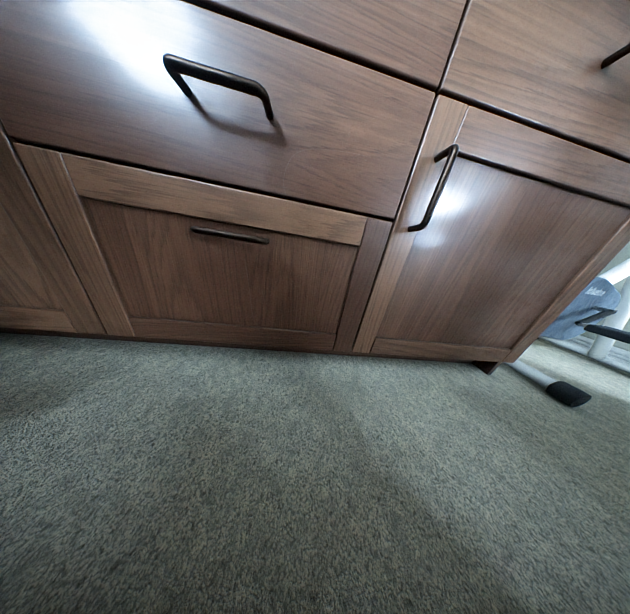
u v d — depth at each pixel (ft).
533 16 0.581
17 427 0.704
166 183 0.698
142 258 0.843
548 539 0.645
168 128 0.625
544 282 1.140
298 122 0.650
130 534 0.511
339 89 0.619
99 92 0.571
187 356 1.239
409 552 0.563
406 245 0.912
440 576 0.529
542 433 1.102
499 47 0.607
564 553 0.617
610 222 0.982
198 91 0.590
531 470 0.873
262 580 0.476
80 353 1.110
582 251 1.055
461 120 0.691
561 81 0.664
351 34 0.563
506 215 0.909
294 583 0.479
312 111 0.639
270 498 0.629
